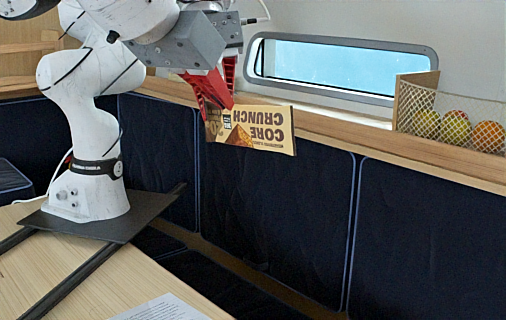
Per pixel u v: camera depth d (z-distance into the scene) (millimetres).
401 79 1196
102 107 1944
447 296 1045
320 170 1276
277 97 1700
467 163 941
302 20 1656
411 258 1104
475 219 972
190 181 1739
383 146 1086
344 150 1216
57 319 822
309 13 1633
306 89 1622
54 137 1836
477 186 932
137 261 1034
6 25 1696
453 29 1302
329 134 1198
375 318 1216
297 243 1380
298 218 1361
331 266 1306
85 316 837
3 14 461
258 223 1492
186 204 1777
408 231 1100
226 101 619
